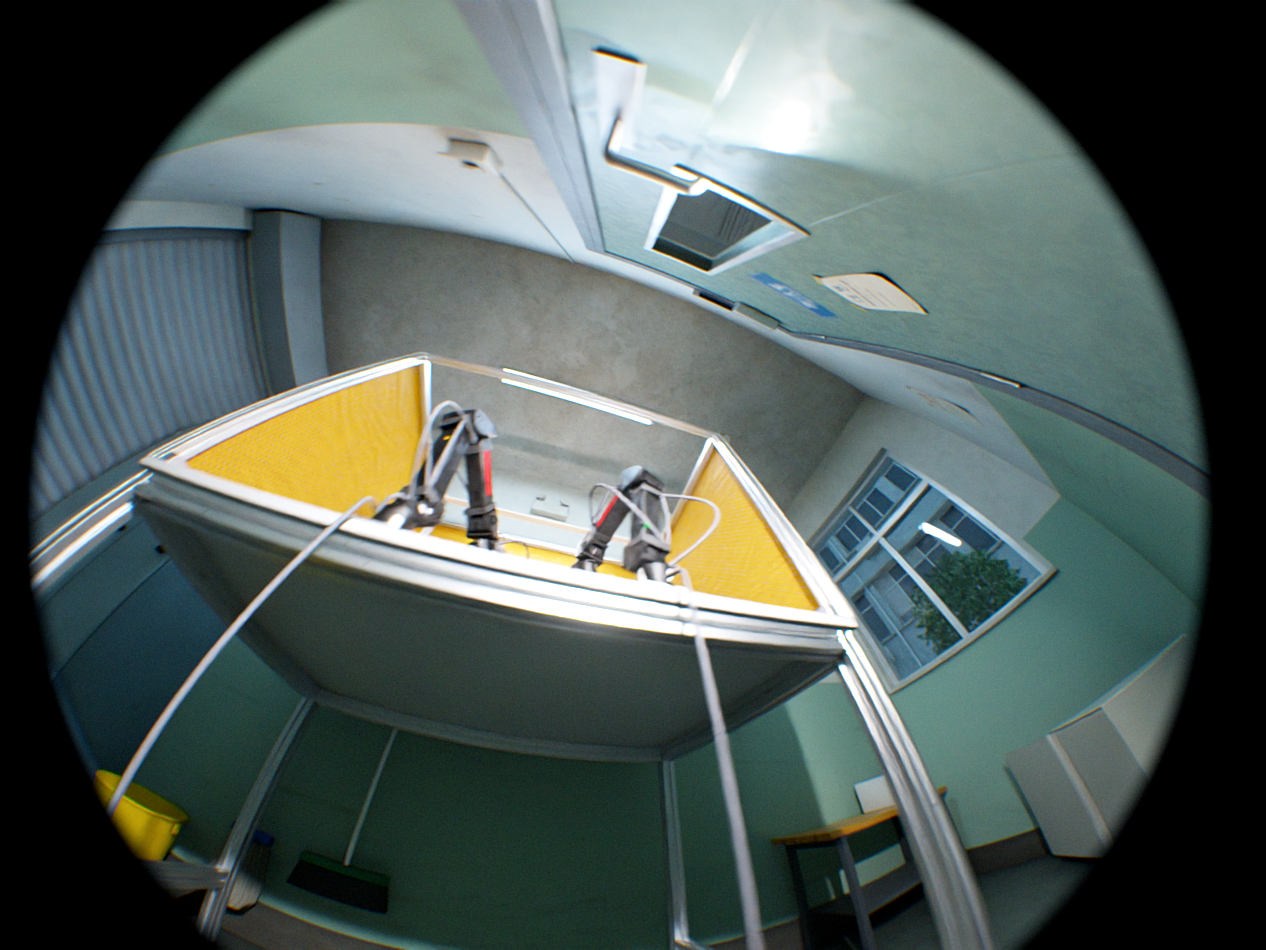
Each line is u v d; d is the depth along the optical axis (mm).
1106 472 333
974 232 174
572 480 2509
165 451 267
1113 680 433
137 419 686
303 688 645
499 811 797
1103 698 352
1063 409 311
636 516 623
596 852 775
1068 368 228
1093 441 302
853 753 1291
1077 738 366
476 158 378
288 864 428
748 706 626
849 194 241
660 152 308
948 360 532
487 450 692
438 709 720
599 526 795
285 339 1284
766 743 1257
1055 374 265
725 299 1175
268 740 648
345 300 1559
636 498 675
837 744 1322
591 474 2476
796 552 645
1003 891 355
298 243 1066
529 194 606
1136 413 157
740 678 569
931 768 996
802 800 1053
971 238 184
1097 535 605
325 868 444
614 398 2058
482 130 317
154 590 495
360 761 749
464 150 366
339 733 782
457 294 1631
